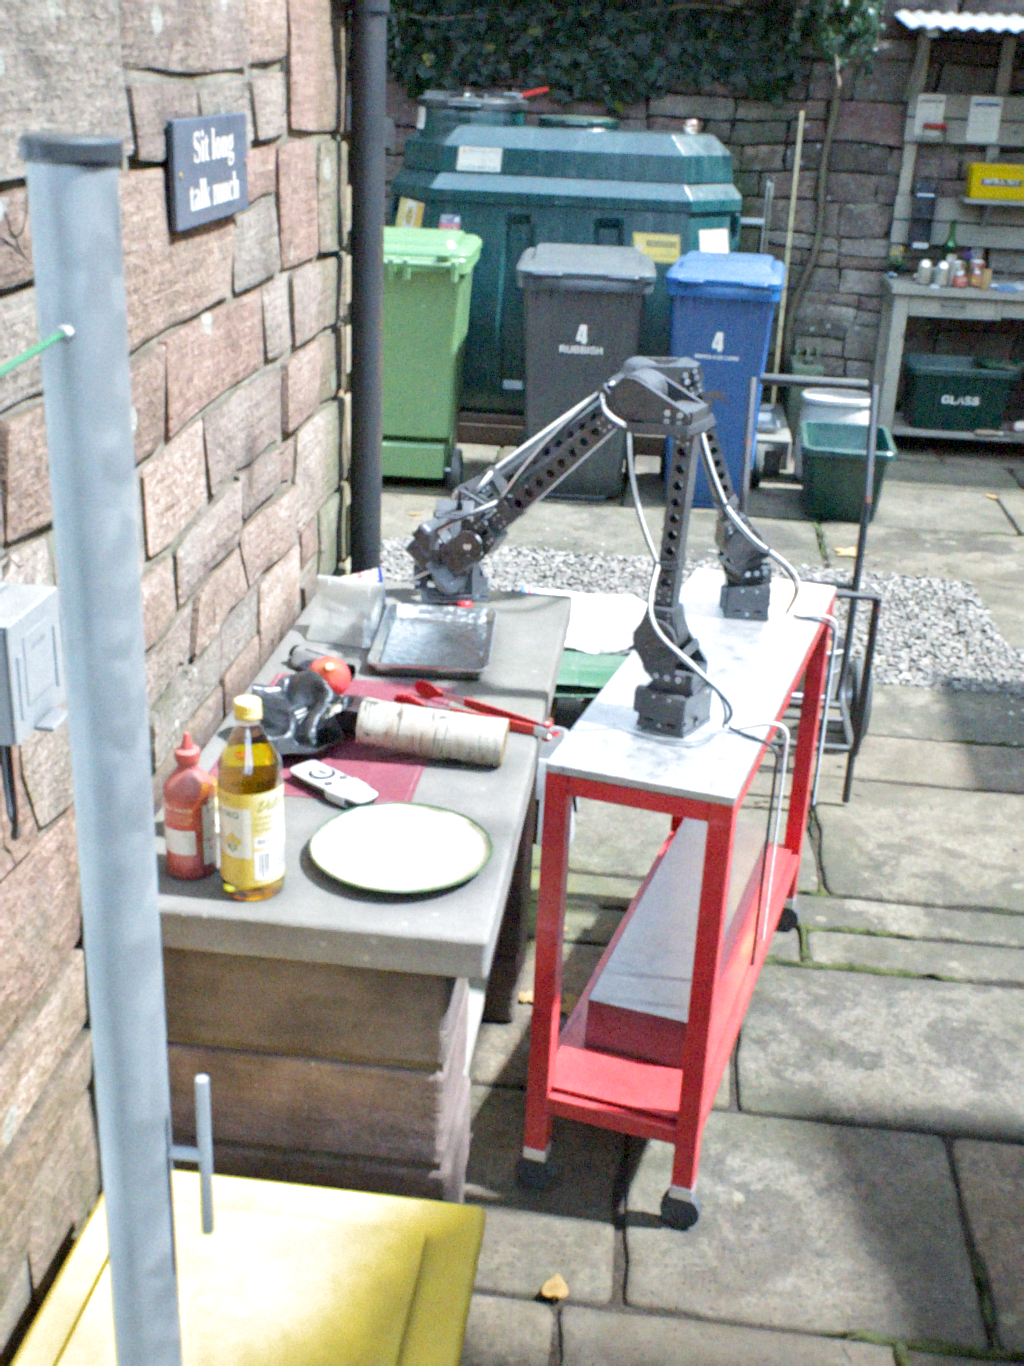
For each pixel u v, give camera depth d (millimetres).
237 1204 1872
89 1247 1796
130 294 1901
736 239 7483
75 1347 1643
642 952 2822
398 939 1854
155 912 898
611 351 6556
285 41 2514
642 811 4050
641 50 7716
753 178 7937
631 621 4677
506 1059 3029
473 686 2575
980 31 7537
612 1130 2841
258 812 1852
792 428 7993
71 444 773
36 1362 1638
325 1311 1703
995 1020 3218
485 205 7358
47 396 773
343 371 3168
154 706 2159
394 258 6419
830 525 6641
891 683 4987
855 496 6644
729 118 7840
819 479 6635
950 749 4498
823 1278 2514
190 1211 1841
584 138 7242
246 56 2303
